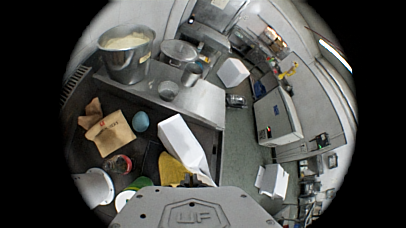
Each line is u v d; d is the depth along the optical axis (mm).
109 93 282
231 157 1446
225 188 77
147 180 221
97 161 180
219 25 1199
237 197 61
